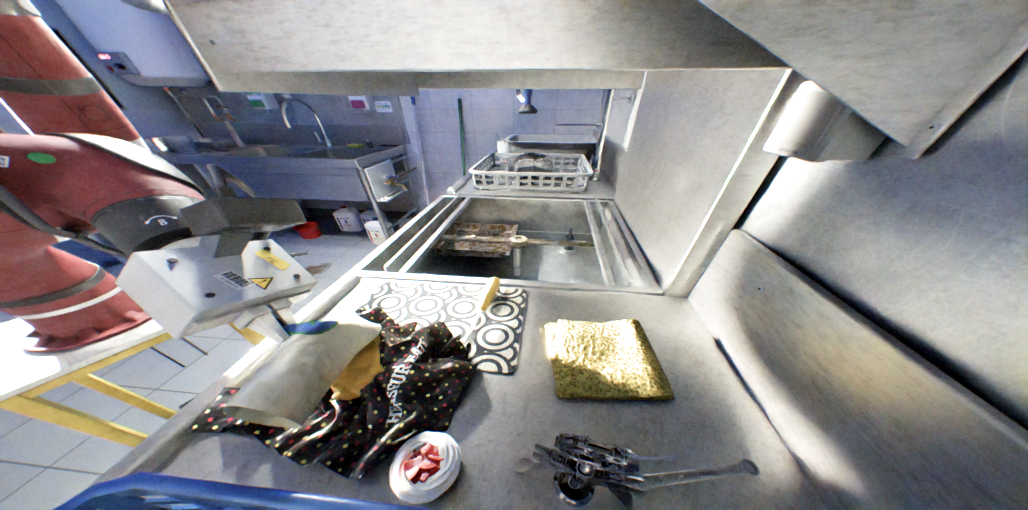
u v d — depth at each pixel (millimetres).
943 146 224
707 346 442
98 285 565
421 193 2590
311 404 267
